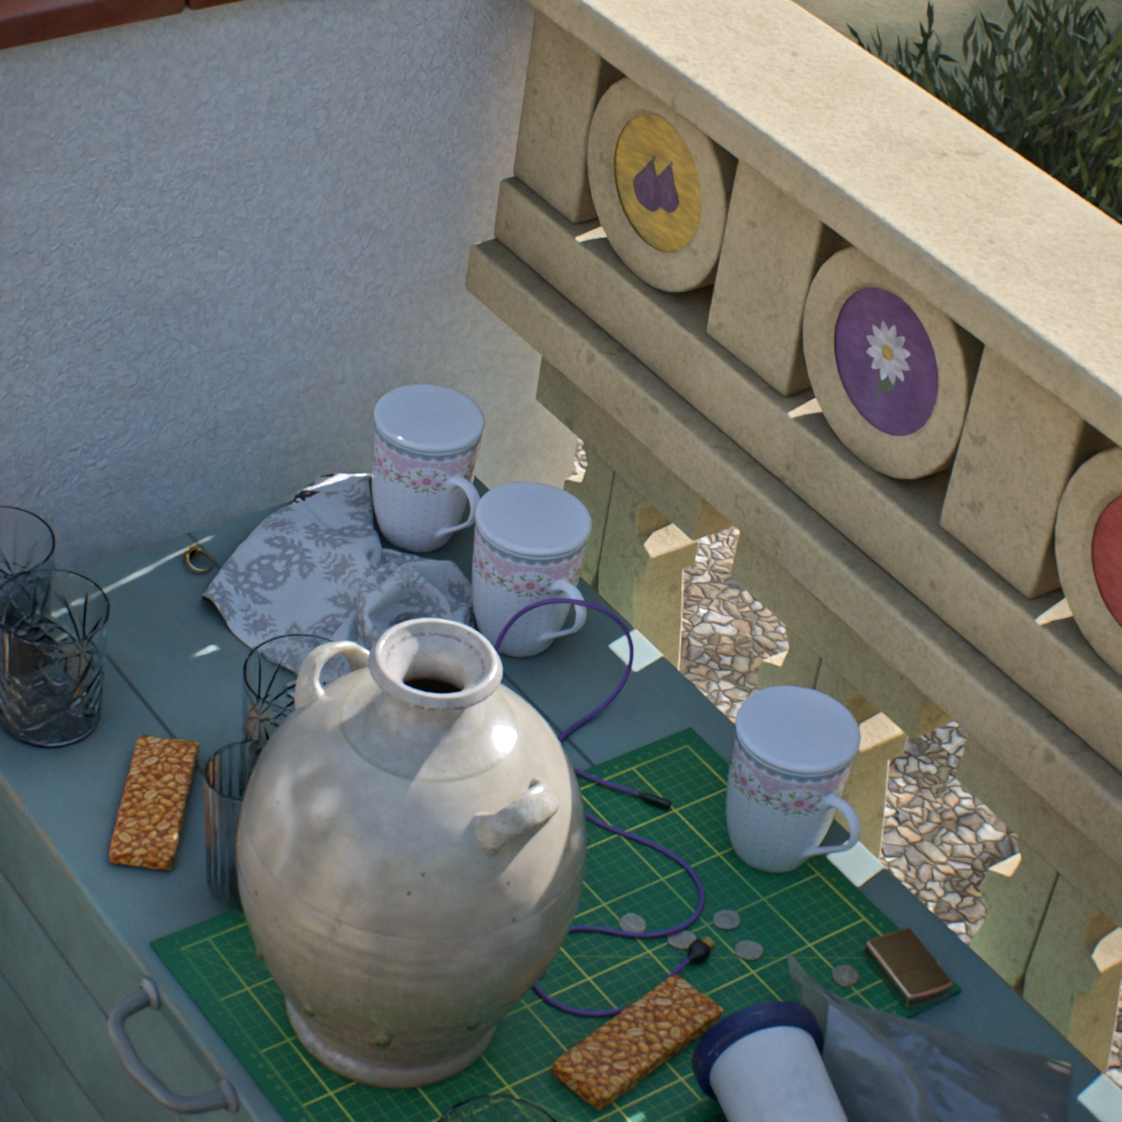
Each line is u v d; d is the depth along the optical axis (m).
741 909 1.803
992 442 1.747
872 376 1.837
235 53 1.925
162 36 1.877
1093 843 1.713
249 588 2.008
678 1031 1.684
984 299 1.657
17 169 1.864
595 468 2.156
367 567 2.012
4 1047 2.038
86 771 1.831
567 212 2.077
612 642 2.024
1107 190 4.108
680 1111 1.648
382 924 1.497
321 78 1.990
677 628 2.205
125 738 1.863
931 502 1.835
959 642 1.801
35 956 1.917
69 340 1.979
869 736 1.979
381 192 2.092
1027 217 1.746
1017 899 1.861
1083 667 1.712
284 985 1.578
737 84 1.845
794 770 1.759
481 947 1.515
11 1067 2.038
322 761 1.517
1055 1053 1.732
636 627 2.174
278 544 2.040
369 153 2.060
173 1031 1.730
